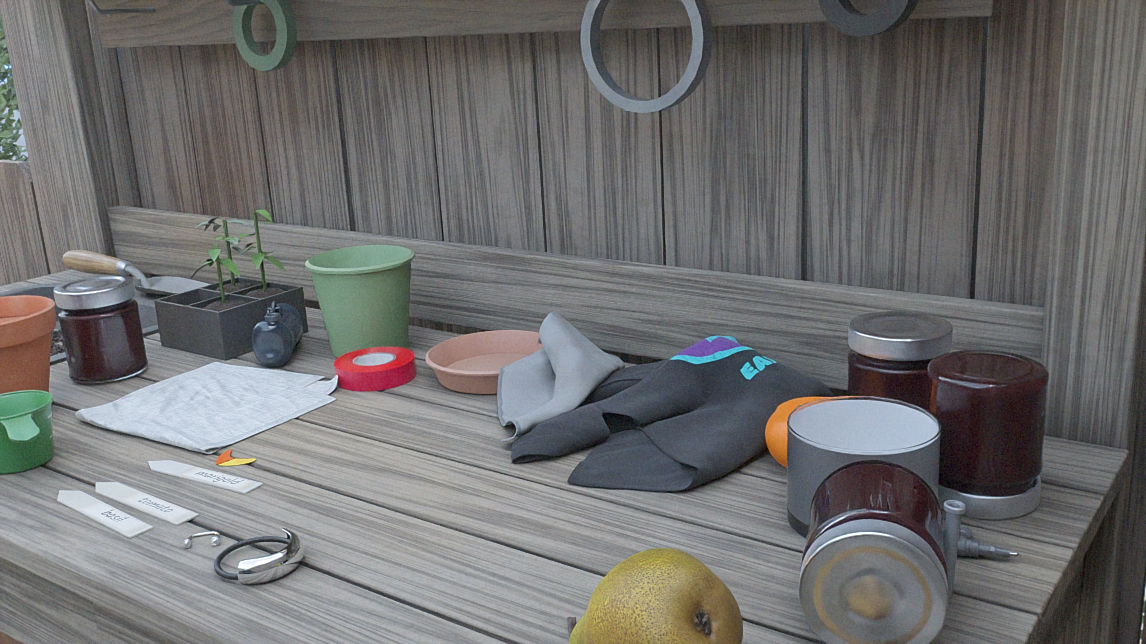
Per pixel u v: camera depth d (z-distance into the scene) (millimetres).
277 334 1084
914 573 548
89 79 1516
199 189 1528
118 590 685
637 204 1099
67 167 1564
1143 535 891
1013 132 870
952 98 891
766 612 618
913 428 726
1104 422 810
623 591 516
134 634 729
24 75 1720
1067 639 870
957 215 913
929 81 898
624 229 1116
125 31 1430
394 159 1287
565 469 822
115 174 1640
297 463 861
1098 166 768
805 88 972
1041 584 631
